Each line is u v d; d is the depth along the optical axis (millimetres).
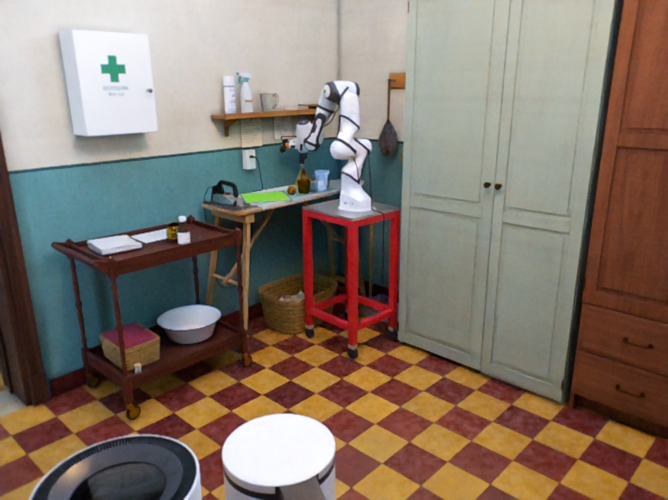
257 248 3661
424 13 2778
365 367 3110
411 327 3285
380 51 3619
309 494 1350
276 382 2961
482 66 2630
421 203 3037
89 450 924
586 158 2397
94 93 2564
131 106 2703
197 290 3281
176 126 3057
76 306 2771
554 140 2475
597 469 2300
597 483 2221
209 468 2311
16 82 2456
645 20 2147
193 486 835
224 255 3472
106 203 2853
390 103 3654
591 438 2496
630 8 2170
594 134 2354
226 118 3107
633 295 2397
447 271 3021
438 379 2983
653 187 2250
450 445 2446
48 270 2709
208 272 3408
